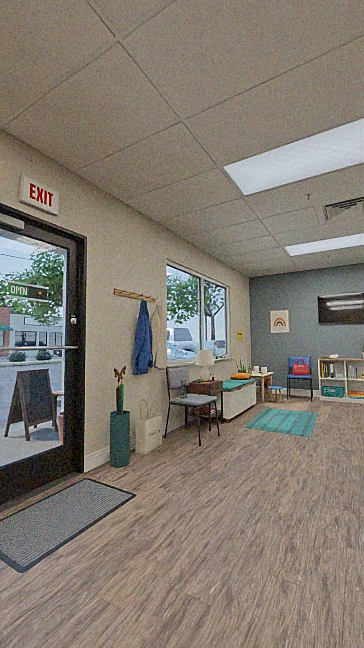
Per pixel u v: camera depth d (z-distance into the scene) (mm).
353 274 5602
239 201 3081
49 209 2266
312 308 5945
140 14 1325
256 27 1384
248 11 1317
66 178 2470
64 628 1119
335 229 3872
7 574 1386
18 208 2100
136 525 1752
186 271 4258
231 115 1917
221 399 3971
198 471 2483
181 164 2435
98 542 1604
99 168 2479
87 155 2307
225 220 3553
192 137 2118
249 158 2367
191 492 2133
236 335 5810
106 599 1245
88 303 2612
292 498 2037
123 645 1054
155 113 1894
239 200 3059
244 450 2958
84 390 2529
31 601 1239
